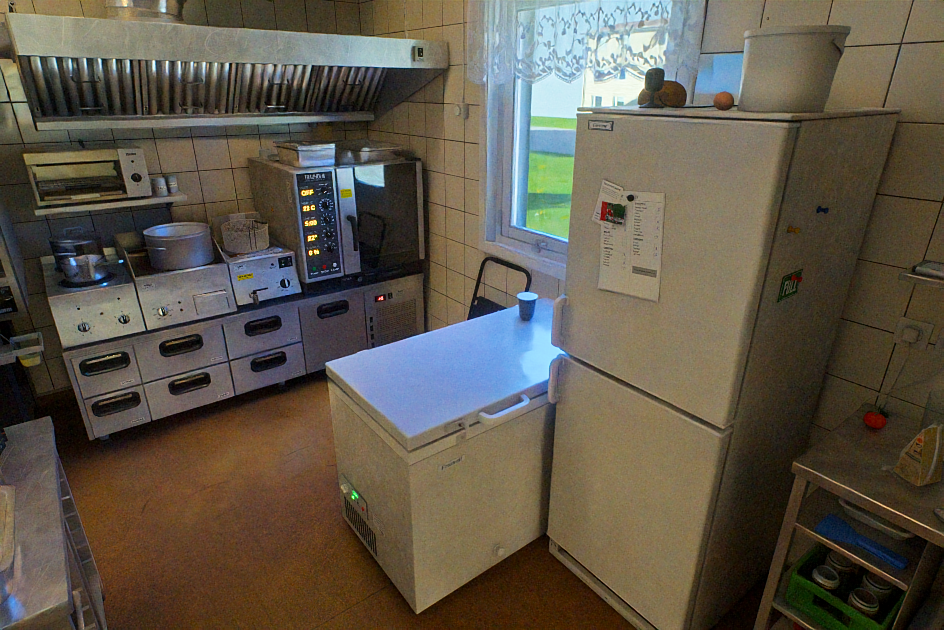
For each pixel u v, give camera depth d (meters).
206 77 3.034
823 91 1.249
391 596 2.066
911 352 1.653
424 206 3.617
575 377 1.855
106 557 2.236
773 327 1.446
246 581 2.127
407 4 3.254
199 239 2.913
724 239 1.327
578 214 1.677
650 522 1.735
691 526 1.609
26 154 2.648
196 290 2.917
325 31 3.607
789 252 1.362
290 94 3.370
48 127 2.797
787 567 2.139
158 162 3.260
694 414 1.510
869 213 1.619
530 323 2.468
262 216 3.553
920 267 1.450
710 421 1.474
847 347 1.788
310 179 3.022
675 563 1.692
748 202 1.261
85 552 1.952
